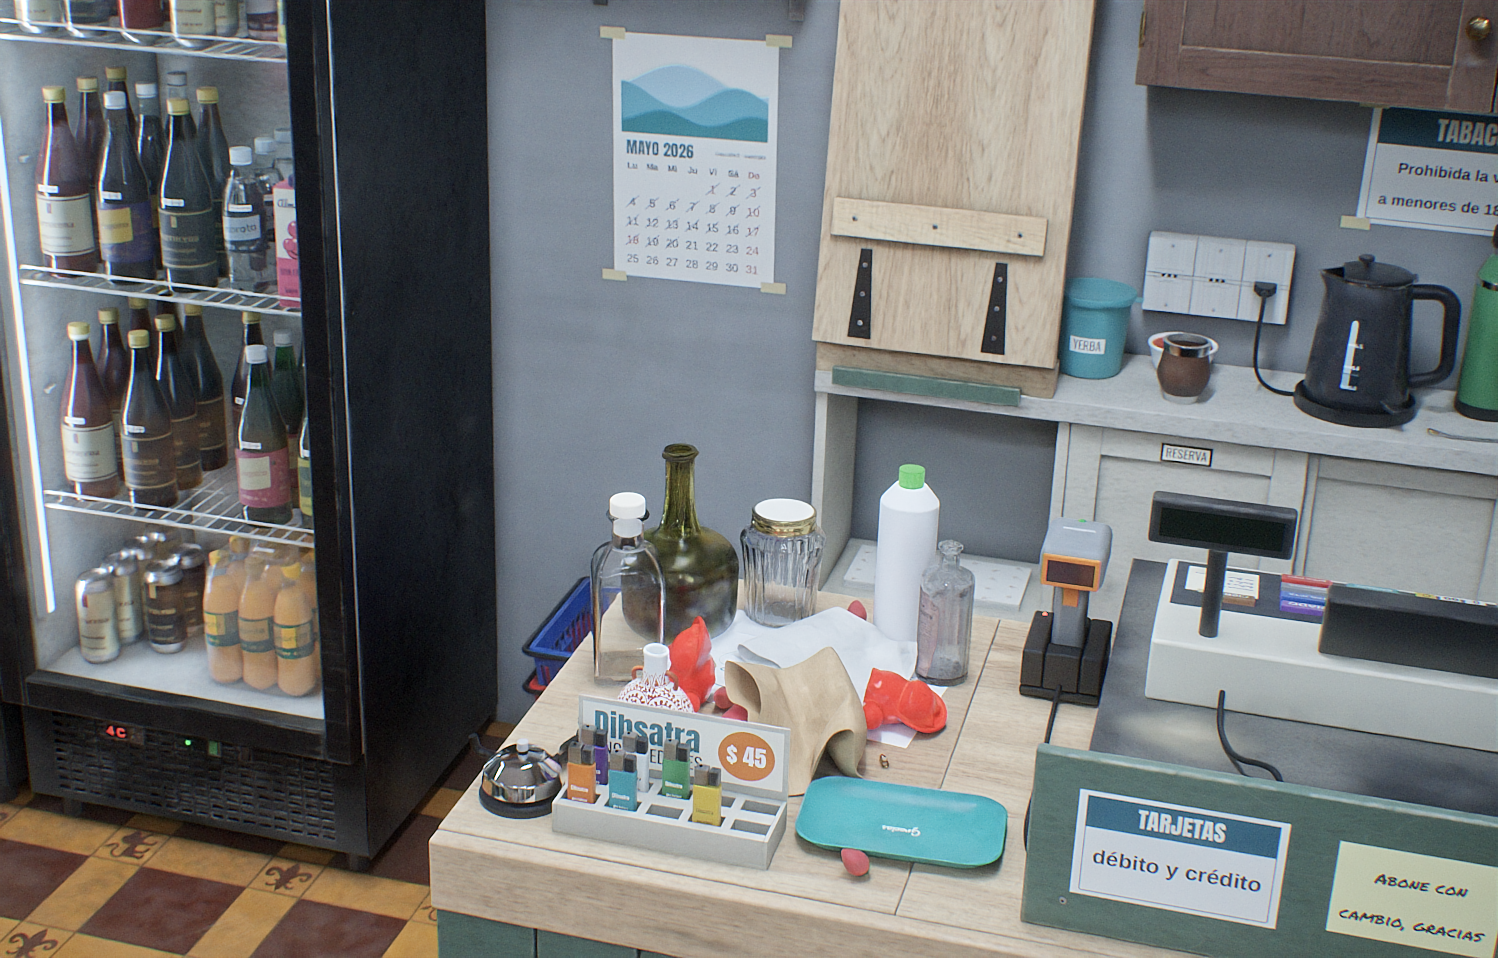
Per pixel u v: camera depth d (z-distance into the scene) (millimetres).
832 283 3081
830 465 3290
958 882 1761
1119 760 1631
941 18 2961
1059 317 3005
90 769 3454
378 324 3112
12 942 3202
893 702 1992
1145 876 1658
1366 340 2964
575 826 1810
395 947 3218
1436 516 3021
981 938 1687
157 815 3449
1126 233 3219
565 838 1809
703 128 3353
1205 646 1833
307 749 3247
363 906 3320
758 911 1729
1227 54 2863
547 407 3627
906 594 2152
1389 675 1792
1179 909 1660
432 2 3154
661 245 3449
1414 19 2784
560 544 3723
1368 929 1618
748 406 3515
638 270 3478
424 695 3493
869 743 1982
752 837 1764
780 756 1805
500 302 3578
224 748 3354
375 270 3077
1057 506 3150
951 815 1856
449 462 3467
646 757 1821
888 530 2136
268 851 3463
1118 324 3129
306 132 2848
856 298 3074
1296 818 1602
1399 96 2818
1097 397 3085
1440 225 3078
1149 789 1629
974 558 3479
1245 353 3235
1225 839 1625
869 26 2991
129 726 3384
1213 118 3117
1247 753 1777
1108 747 1780
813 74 3269
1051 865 1680
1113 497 3130
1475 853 1569
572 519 3697
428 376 3329
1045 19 2921
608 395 3584
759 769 1816
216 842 3484
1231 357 3244
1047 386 3066
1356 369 2978
